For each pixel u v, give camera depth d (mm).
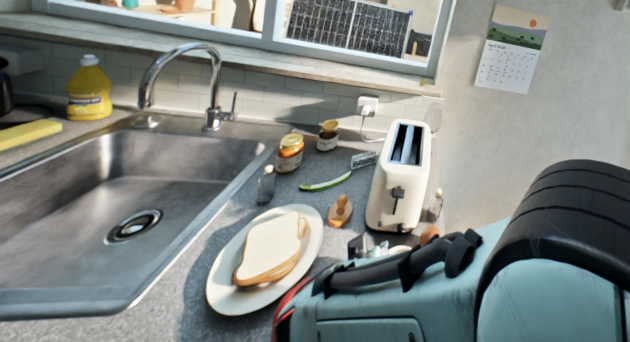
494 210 1147
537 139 1103
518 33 964
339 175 685
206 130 722
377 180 540
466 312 62
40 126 583
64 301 349
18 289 350
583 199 58
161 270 404
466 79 972
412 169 561
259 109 840
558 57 1029
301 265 449
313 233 508
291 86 844
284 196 585
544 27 980
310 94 862
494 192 1123
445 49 928
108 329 336
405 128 742
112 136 643
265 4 869
